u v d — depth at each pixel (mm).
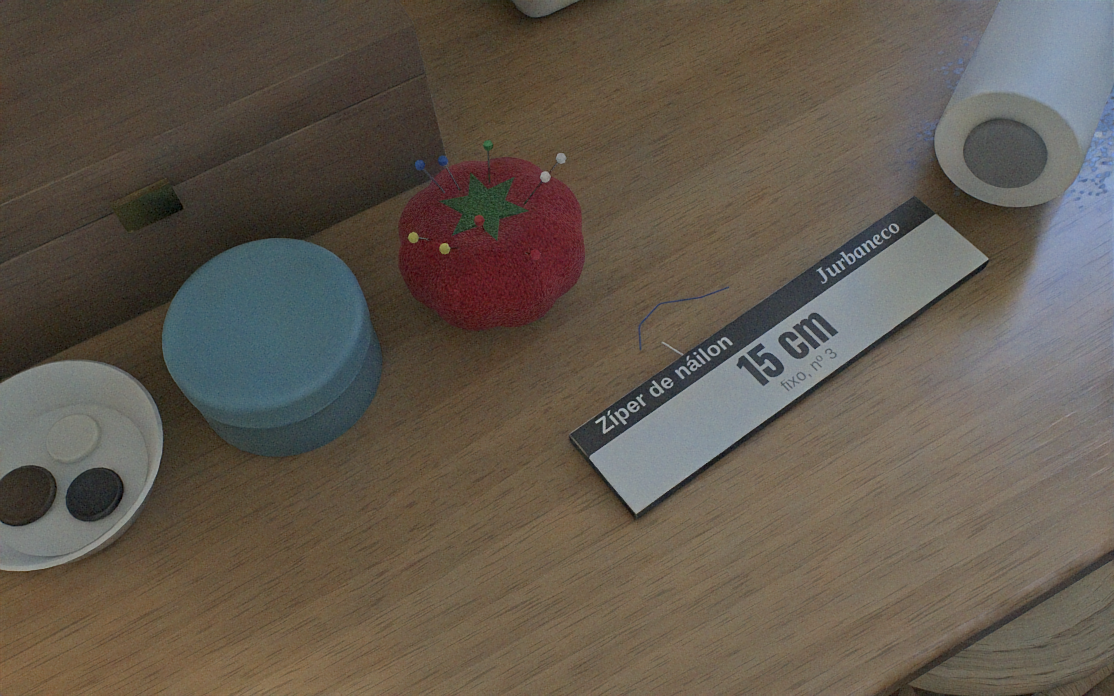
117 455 455
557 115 527
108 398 464
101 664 419
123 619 427
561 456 444
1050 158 435
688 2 554
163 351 436
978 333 454
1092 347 447
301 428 438
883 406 442
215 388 425
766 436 440
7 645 426
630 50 543
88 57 450
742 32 542
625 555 422
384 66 453
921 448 432
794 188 496
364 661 411
